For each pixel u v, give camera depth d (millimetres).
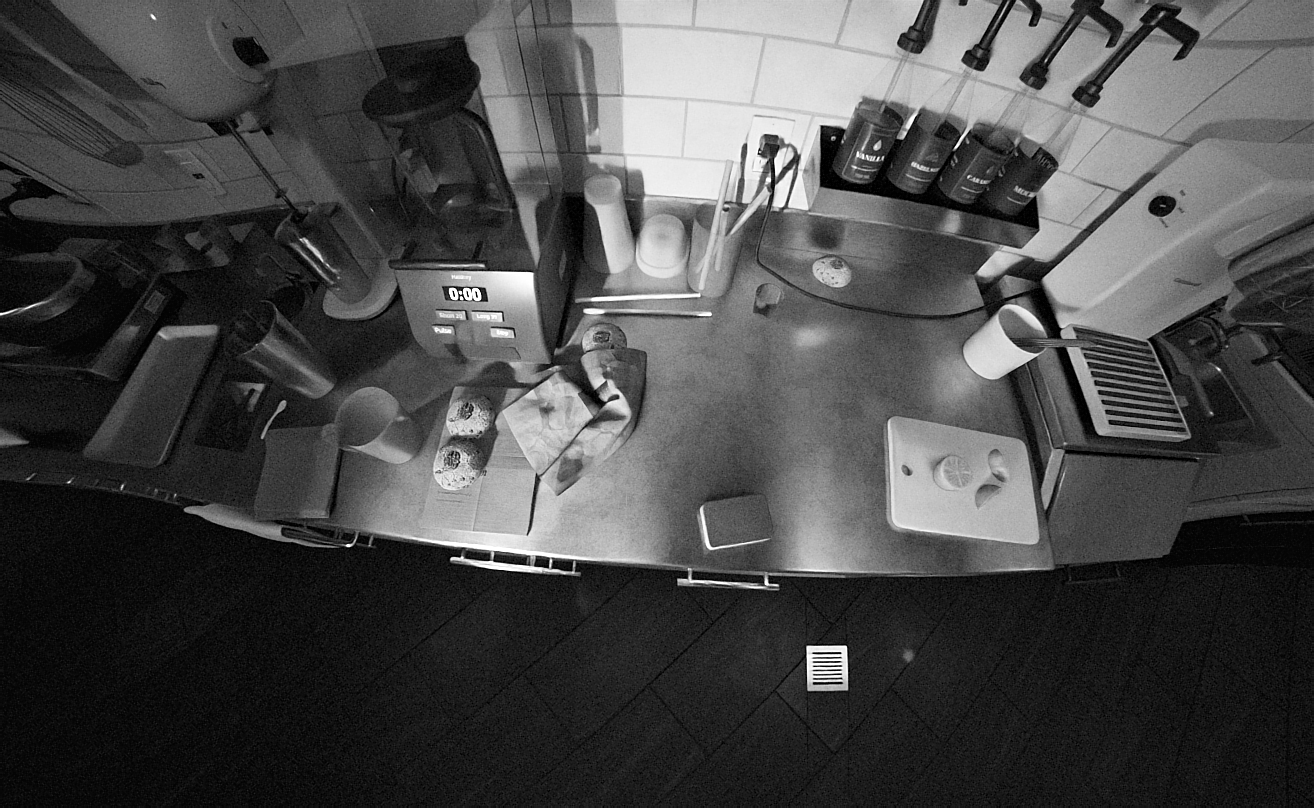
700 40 474
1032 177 504
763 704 1214
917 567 552
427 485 577
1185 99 417
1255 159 376
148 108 496
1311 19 357
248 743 1030
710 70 512
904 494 587
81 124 524
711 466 606
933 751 1143
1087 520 639
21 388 608
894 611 1339
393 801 1021
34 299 513
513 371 660
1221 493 845
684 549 556
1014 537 562
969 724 1175
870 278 775
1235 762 1090
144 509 1329
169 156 566
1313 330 365
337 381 642
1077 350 626
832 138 582
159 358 650
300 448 574
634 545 555
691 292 740
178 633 1148
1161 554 662
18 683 1057
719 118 578
